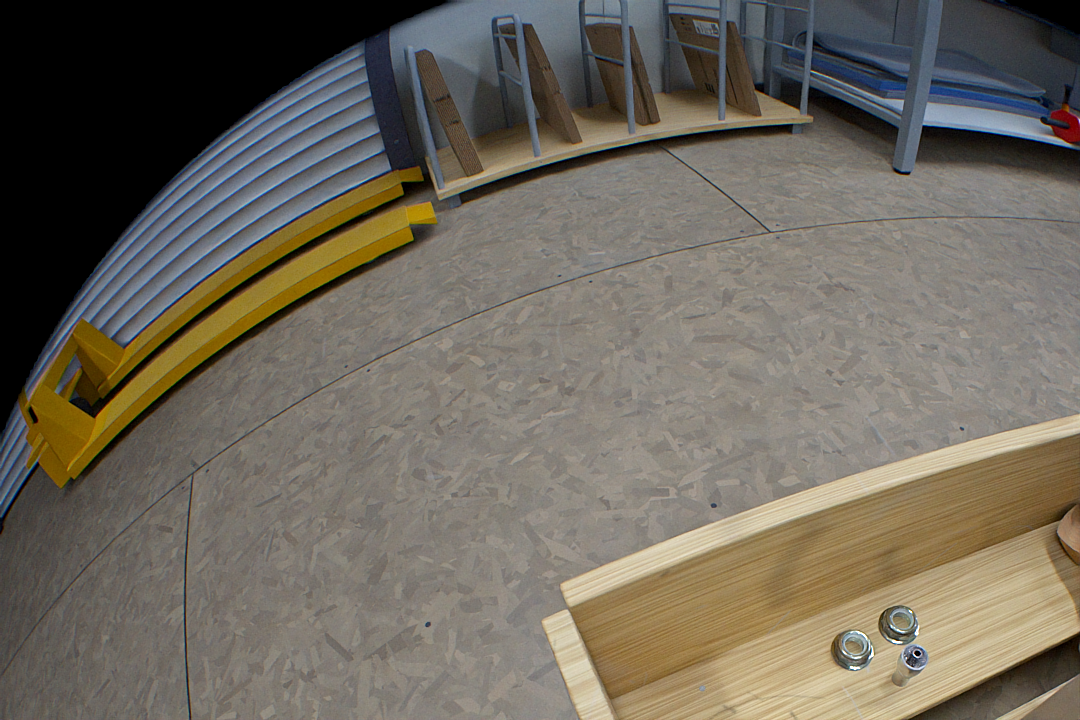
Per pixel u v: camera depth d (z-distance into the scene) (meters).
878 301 0.994
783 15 0.951
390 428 0.903
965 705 0.776
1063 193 1.250
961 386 0.932
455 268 1.041
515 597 0.811
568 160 1.204
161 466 0.917
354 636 0.796
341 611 0.807
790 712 0.620
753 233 1.059
